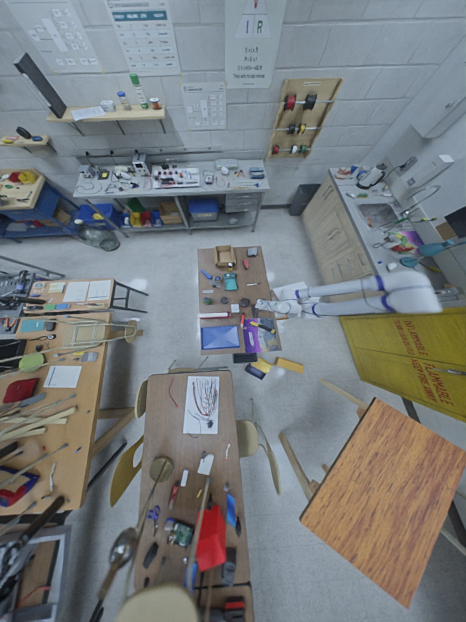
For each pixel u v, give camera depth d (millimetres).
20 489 979
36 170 1940
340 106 1521
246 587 903
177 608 622
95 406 1206
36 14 1004
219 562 839
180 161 1925
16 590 868
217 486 1049
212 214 2331
